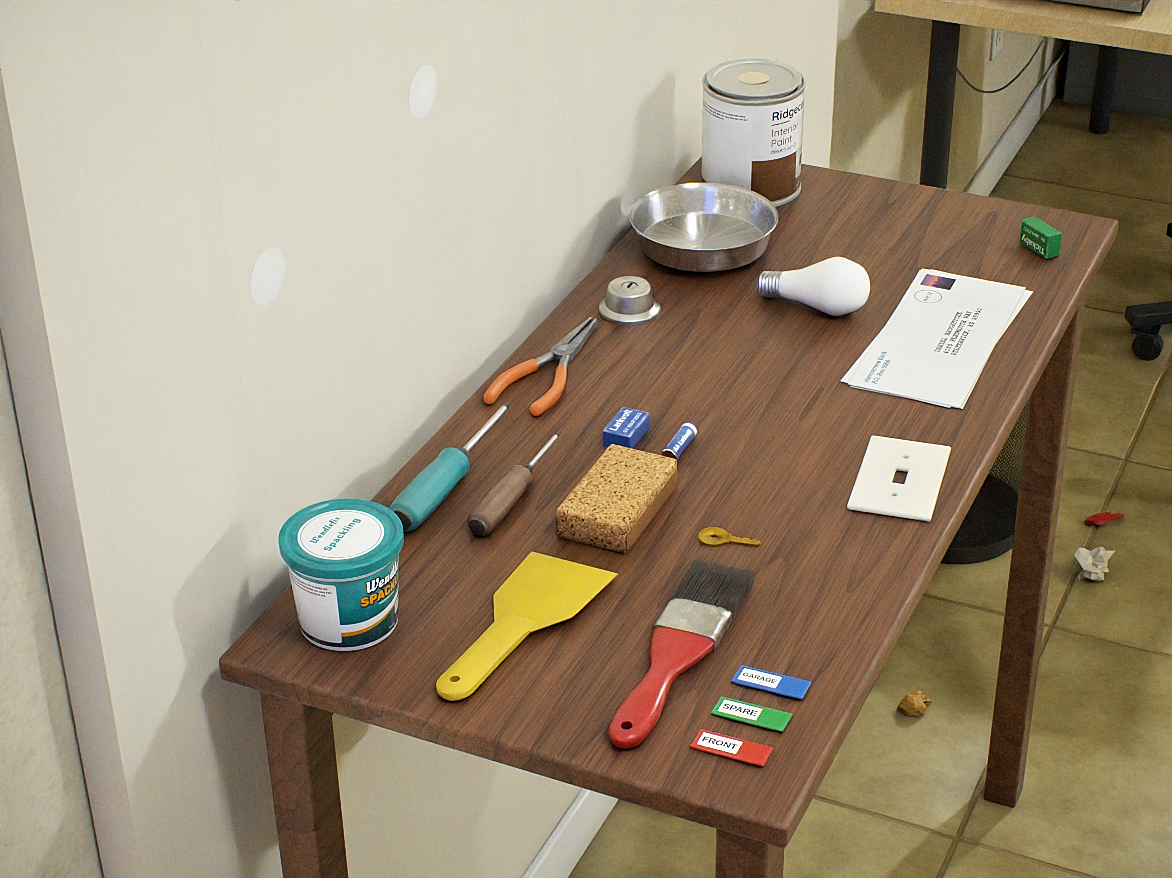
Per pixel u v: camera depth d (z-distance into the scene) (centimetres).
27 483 143.8
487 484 179.9
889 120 327.1
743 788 147.4
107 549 147.3
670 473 176.7
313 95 159.5
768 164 220.6
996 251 214.4
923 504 175.6
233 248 153.8
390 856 203.4
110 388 143.4
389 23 167.8
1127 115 430.7
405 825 205.1
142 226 142.7
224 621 164.4
